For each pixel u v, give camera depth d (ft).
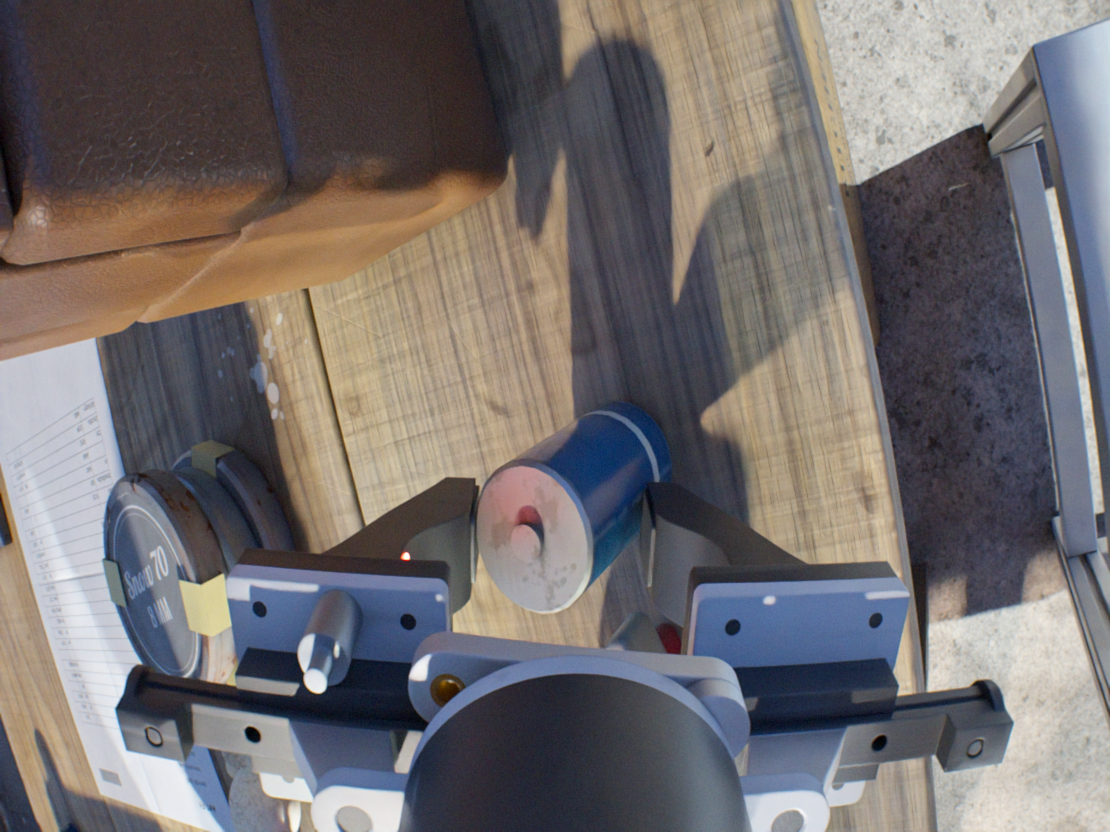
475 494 0.666
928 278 2.827
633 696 0.345
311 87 0.533
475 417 0.857
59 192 0.343
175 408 1.128
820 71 2.479
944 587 2.982
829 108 2.536
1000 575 2.859
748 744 0.430
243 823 1.046
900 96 2.751
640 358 0.756
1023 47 2.487
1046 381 2.283
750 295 0.696
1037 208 2.205
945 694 0.453
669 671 0.391
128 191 0.384
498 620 0.892
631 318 0.753
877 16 2.730
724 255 0.700
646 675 0.363
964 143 2.667
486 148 0.731
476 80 0.742
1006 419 2.763
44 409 1.383
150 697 0.420
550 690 0.344
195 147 0.430
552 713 0.330
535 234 0.785
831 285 0.660
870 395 0.660
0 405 1.511
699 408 0.737
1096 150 1.247
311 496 1.004
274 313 0.980
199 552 0.912
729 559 0.554
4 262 0.369
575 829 0.271
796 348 0.684
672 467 0.760
